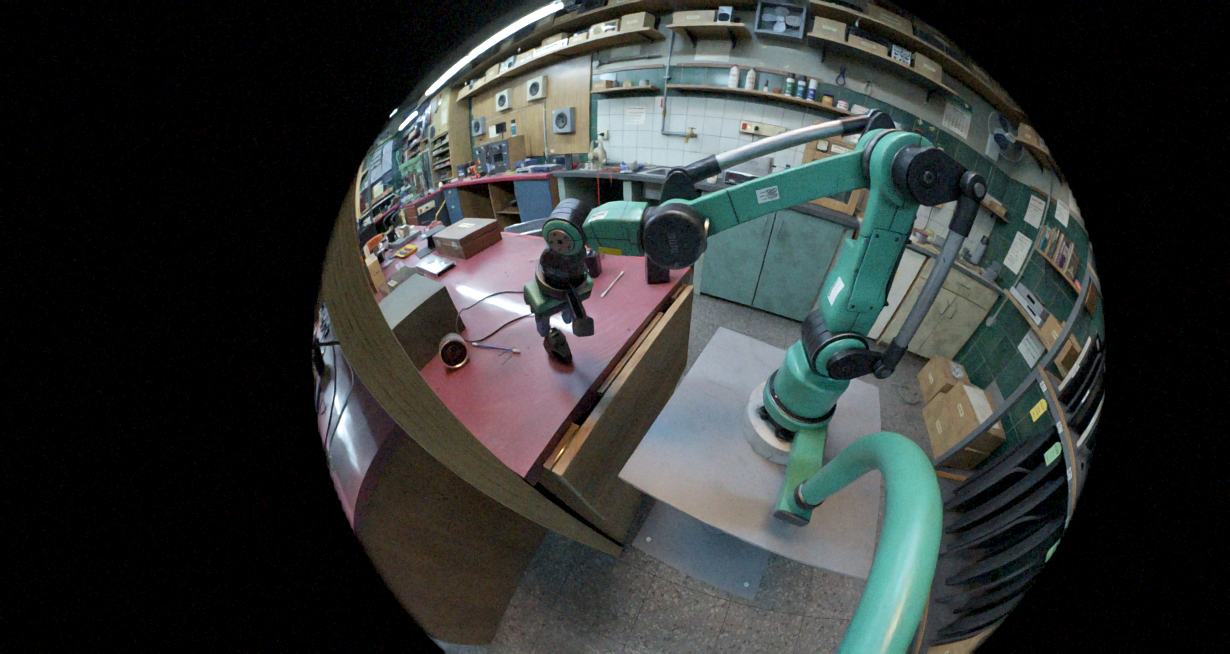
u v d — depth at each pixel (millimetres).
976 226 1443
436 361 360
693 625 690
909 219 179
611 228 199
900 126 1167
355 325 69
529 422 322
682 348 735
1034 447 546
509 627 519
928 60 654
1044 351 825
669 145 1893
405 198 1850
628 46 1313
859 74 1109
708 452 400
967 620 394
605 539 635
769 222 1577
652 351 507
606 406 384
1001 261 1285
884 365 252
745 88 1385
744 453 405
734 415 454
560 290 250
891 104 1175
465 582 407
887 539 77
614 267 641
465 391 333
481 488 203
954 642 336
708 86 1386
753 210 210
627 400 455
